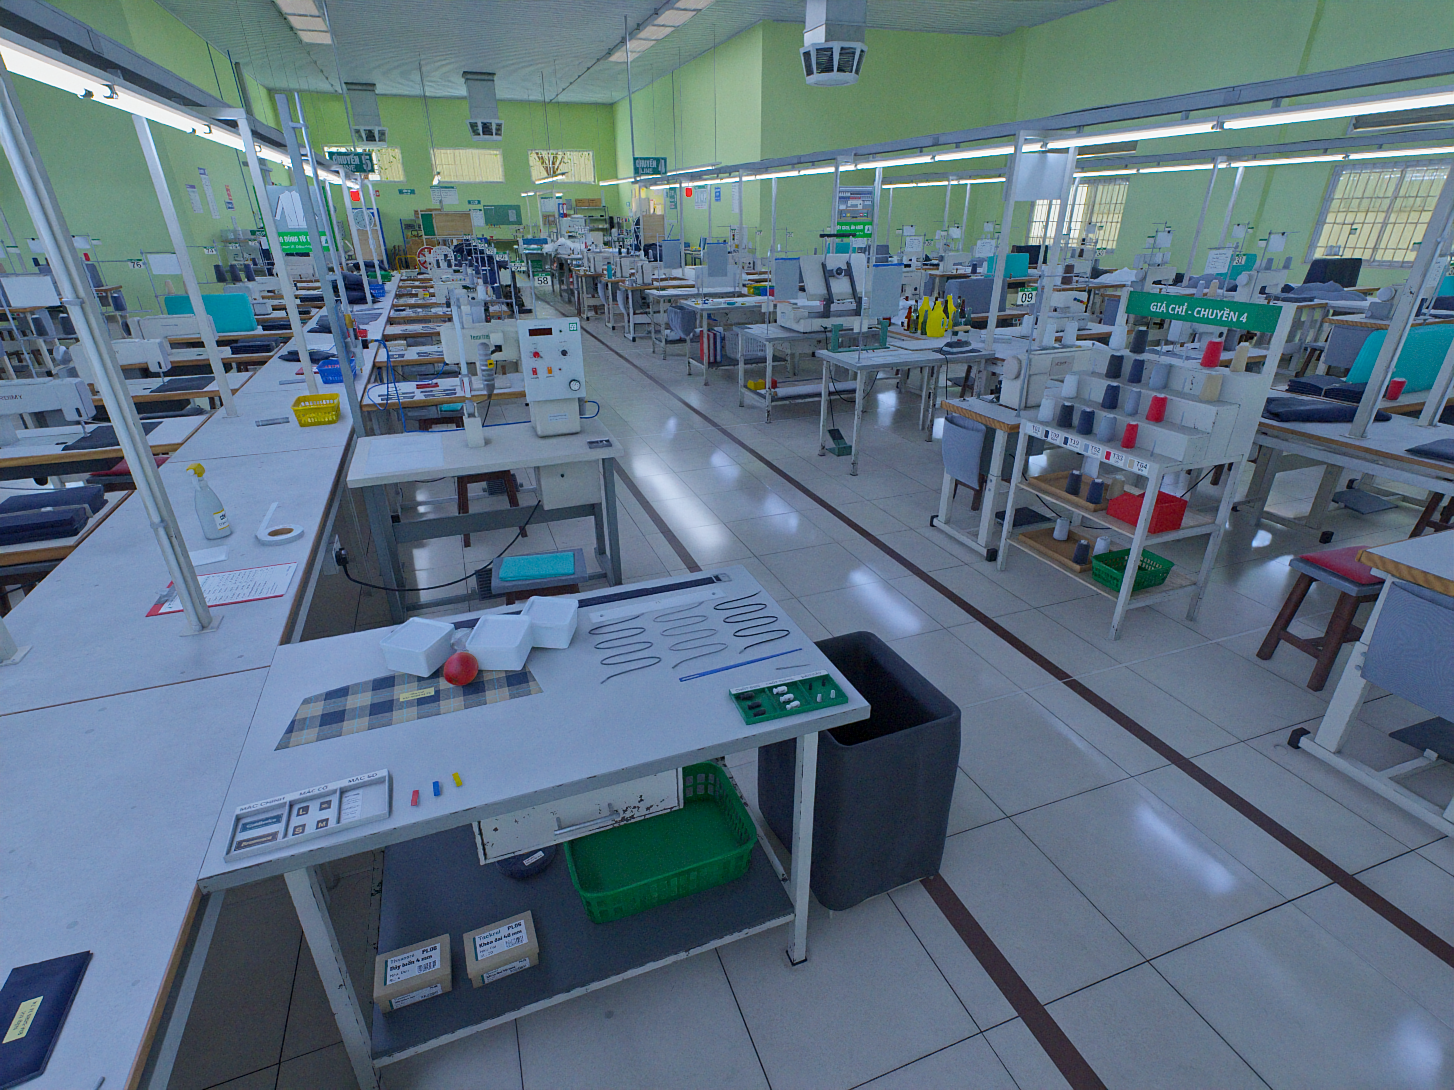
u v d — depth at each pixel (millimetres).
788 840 2049
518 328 3050
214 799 1333
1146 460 2857
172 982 1044
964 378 7078
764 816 2196
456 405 5111
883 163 6477
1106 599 3479
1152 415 2954
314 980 1806
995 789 2358
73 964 1041
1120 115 4269
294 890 1237
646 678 1568
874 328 6425
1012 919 1932
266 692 1542
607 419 6578
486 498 4798
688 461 5455
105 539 2401
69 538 2411
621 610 1834
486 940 1606
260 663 1731
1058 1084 1576
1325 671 2784
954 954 1844
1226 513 3062
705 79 16272
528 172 23852
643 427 6323
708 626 1761
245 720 1538
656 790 1437
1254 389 2815
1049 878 2048
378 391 4335
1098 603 3445
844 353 5133
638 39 14407
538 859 1847
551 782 1287
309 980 1807
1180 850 2134
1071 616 3339
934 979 1786
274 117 20970
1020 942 1873
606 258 12326
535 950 1595
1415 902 1979
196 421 3742
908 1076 1591
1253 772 2422
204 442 3400
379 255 12130
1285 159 7876
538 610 1699
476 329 3074
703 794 2051
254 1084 1598
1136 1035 1667
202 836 1255
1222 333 5072
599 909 1678
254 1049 1664
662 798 1451
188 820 1288
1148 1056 1627
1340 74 3266
